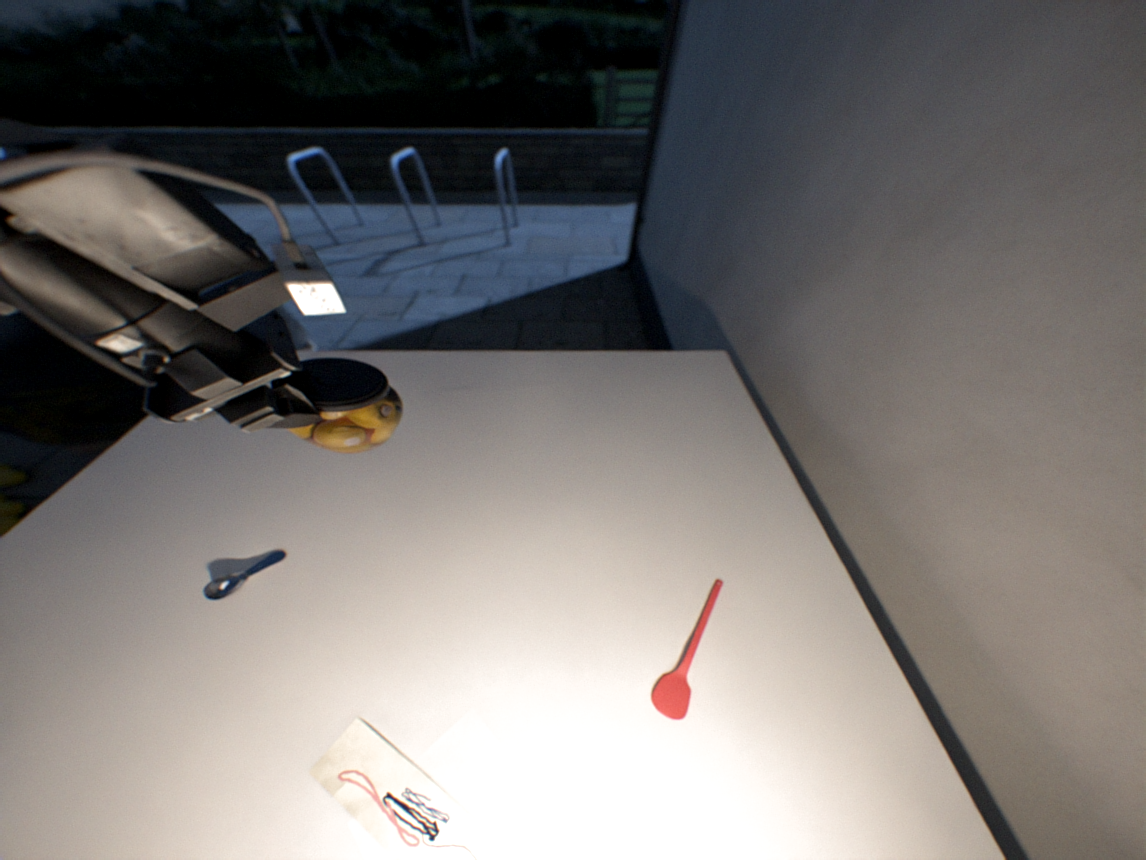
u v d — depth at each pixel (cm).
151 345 19.0
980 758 41.2
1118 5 31.5
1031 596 36.9
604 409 70.8
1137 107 30.4
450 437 65.3
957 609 43.9
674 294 170.0
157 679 39.4
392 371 79.5
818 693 38.6
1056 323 35.3
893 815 32.3
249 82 633.9
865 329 58.4
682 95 161.9
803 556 49.5
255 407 21.6
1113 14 31.8
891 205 53.9
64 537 51.3
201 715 37.2
